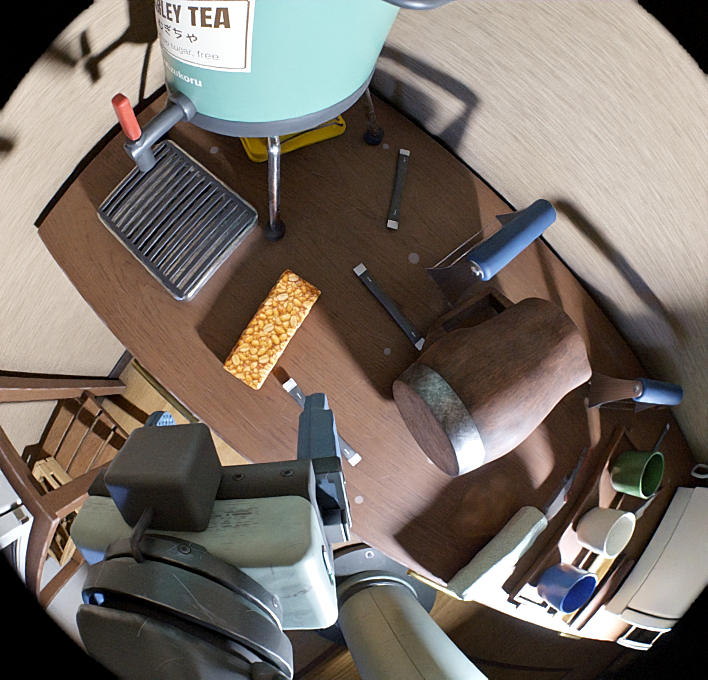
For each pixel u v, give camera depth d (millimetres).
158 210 384
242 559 96
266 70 213
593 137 325
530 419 341
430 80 413
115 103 184
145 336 389
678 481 557
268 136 297
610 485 497
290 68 217
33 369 565
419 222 472
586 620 457
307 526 109
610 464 499
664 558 433
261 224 430
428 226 474
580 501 478
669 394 385
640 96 233
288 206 439
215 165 424
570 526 462
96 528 97
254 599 90
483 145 457
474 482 453
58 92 236
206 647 60
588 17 195
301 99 259
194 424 127
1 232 292
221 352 407
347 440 426
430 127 491
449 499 444
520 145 414
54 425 733
